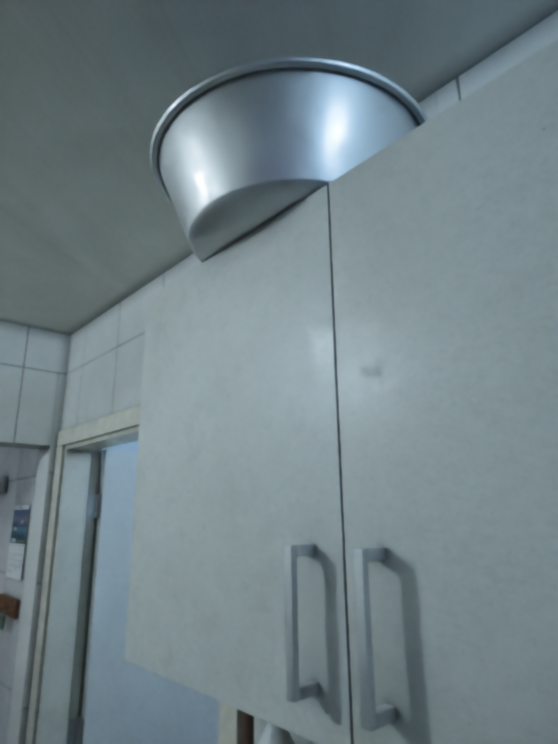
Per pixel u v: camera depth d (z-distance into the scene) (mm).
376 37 824
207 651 634
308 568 536
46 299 1810
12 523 2287
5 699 1991
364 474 503
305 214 641
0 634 2165
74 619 1867
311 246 622
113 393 1744
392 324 510
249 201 657
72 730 1798
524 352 407
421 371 475
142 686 1949
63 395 2098
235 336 708
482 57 862
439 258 482
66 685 1805
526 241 422
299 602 537
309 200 640
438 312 473
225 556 640
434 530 438
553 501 373
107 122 997
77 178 1161
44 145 1057
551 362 391
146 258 1528
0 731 1971
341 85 628
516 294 420
